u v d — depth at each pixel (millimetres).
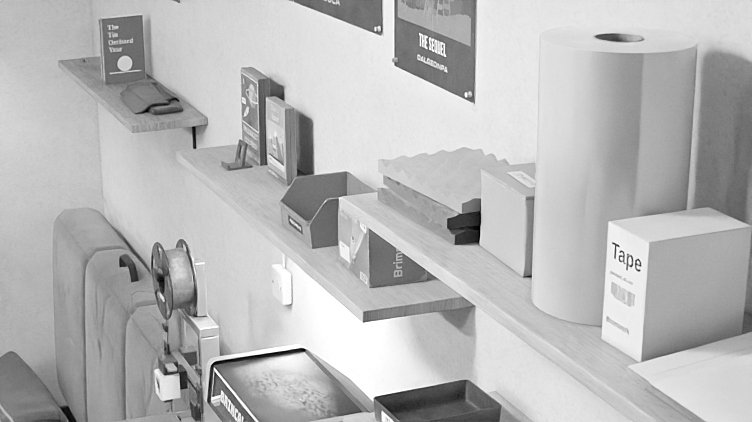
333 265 2423
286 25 2917
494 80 2109
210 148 3149
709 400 1354
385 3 2436
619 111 1487
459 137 2250
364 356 2785
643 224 1486
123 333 3893
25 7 4558
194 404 3308
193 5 3524
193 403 3313
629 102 1482
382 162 1990
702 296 1482
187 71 3662
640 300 1465
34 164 4752
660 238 1443
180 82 3741
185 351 3243
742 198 1587
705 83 1618
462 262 1784
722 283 1486
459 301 2277
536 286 1632
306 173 2939
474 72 2160
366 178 2640
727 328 1510
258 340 3426
